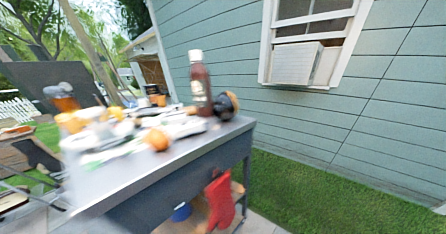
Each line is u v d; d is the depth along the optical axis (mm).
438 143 882
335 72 1028
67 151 289
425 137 912
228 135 359
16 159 1590
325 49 1027
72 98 471
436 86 748
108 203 178
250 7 1096
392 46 771
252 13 1116
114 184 189
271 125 1735
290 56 1023
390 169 1180
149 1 1625
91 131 215
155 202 260
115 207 198
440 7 583
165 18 1666
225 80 1732
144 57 5372
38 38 6893
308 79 1049
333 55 1020
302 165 1708
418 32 676
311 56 944
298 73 1062
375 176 1299
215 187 366
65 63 848
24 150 851
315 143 1513
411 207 1139
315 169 1662
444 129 825
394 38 746
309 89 1231
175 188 291
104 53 22796
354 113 1122
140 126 421
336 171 1543
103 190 179
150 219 266
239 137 429
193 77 394
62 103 449
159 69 7842
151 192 243
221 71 1684
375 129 1089
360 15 768
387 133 1050
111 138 265
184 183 309
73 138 248
